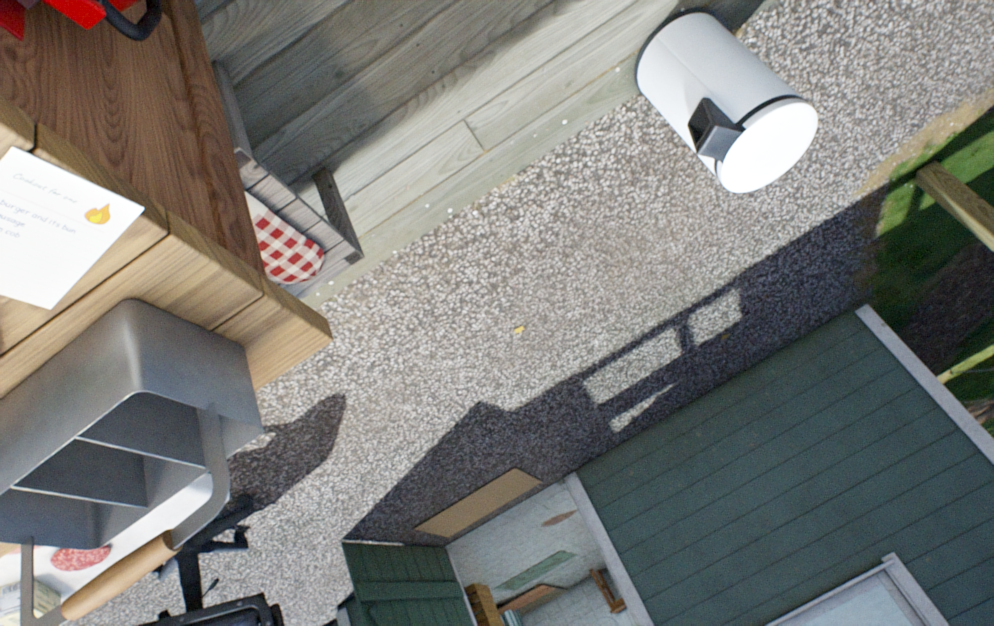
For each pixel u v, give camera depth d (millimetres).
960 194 2729
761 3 1781
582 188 2080
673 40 1668
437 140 1711
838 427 3578
